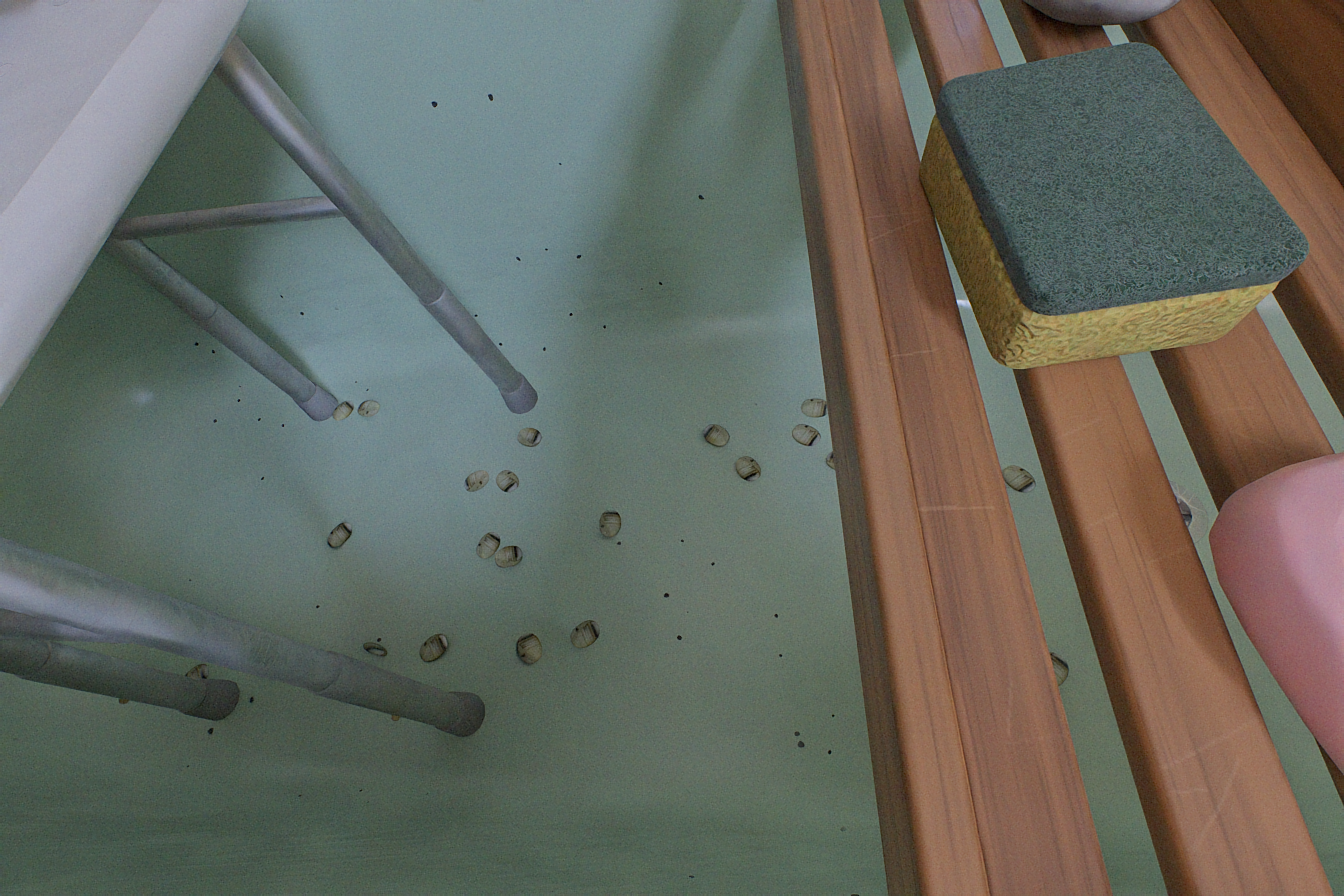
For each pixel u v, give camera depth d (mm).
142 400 751
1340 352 166
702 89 502
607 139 542
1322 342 170
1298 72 207
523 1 452
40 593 243
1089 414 168
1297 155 194
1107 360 174
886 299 197
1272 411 160
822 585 561
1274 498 129
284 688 605
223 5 299
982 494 163
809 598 557
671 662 552
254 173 583
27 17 297
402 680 457
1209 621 141
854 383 154
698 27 462
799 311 679
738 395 667
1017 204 165
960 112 184
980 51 243
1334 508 123
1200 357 170
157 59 265
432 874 371
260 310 723
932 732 116
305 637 626
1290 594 122
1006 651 145
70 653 456
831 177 187
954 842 108
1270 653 129
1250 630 133
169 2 279
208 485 739
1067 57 187
